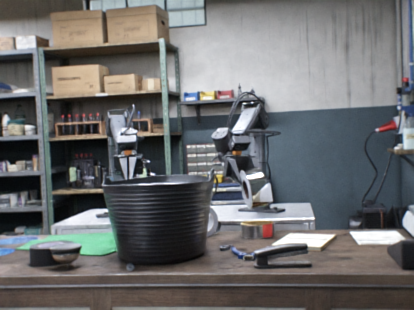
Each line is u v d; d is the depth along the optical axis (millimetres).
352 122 4367
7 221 4888
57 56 4631
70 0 4704
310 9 4382
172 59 4582
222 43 4508
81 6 4690
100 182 4376
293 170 4458
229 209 2505
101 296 1551
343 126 4379
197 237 1640
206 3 4515
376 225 3643
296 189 4461
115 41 4260
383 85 4317
